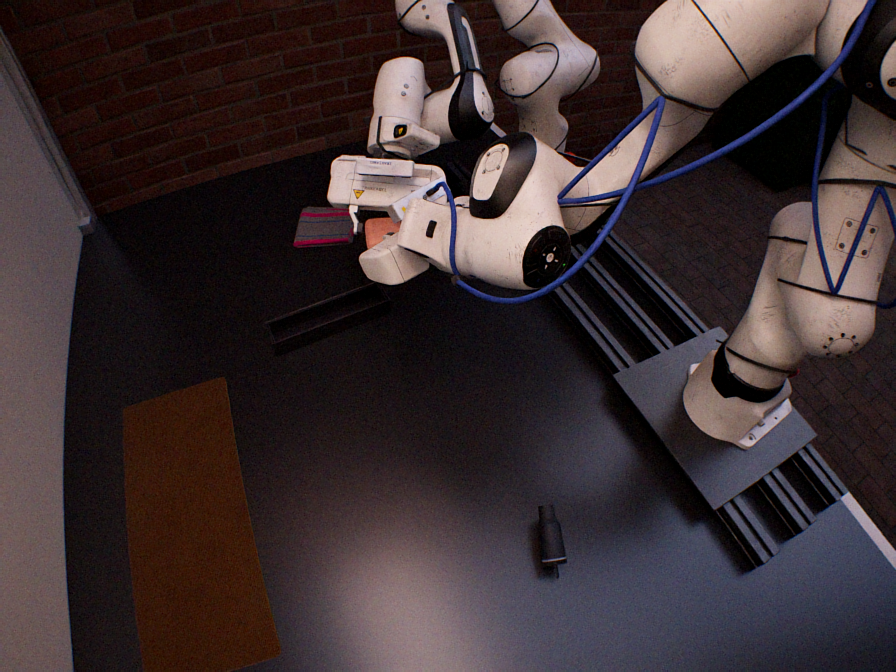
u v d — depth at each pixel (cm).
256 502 76.3
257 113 169.6
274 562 70.2
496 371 93.9
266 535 72.8
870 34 29.4
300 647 62.5
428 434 85.1
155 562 68.5
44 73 122.3
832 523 72.9
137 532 71.3
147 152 159.3
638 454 82.7
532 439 84.7
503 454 82.8
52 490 71.3
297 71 165.0
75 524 71.2
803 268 52.6
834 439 160.8
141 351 95.5
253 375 92.3
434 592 68.2
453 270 59.2
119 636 60.7
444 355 96.1
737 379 70.7
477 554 72.0
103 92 136.6
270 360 94.7
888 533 136.1
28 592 54.7
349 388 90.9
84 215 121.2
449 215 59.9
